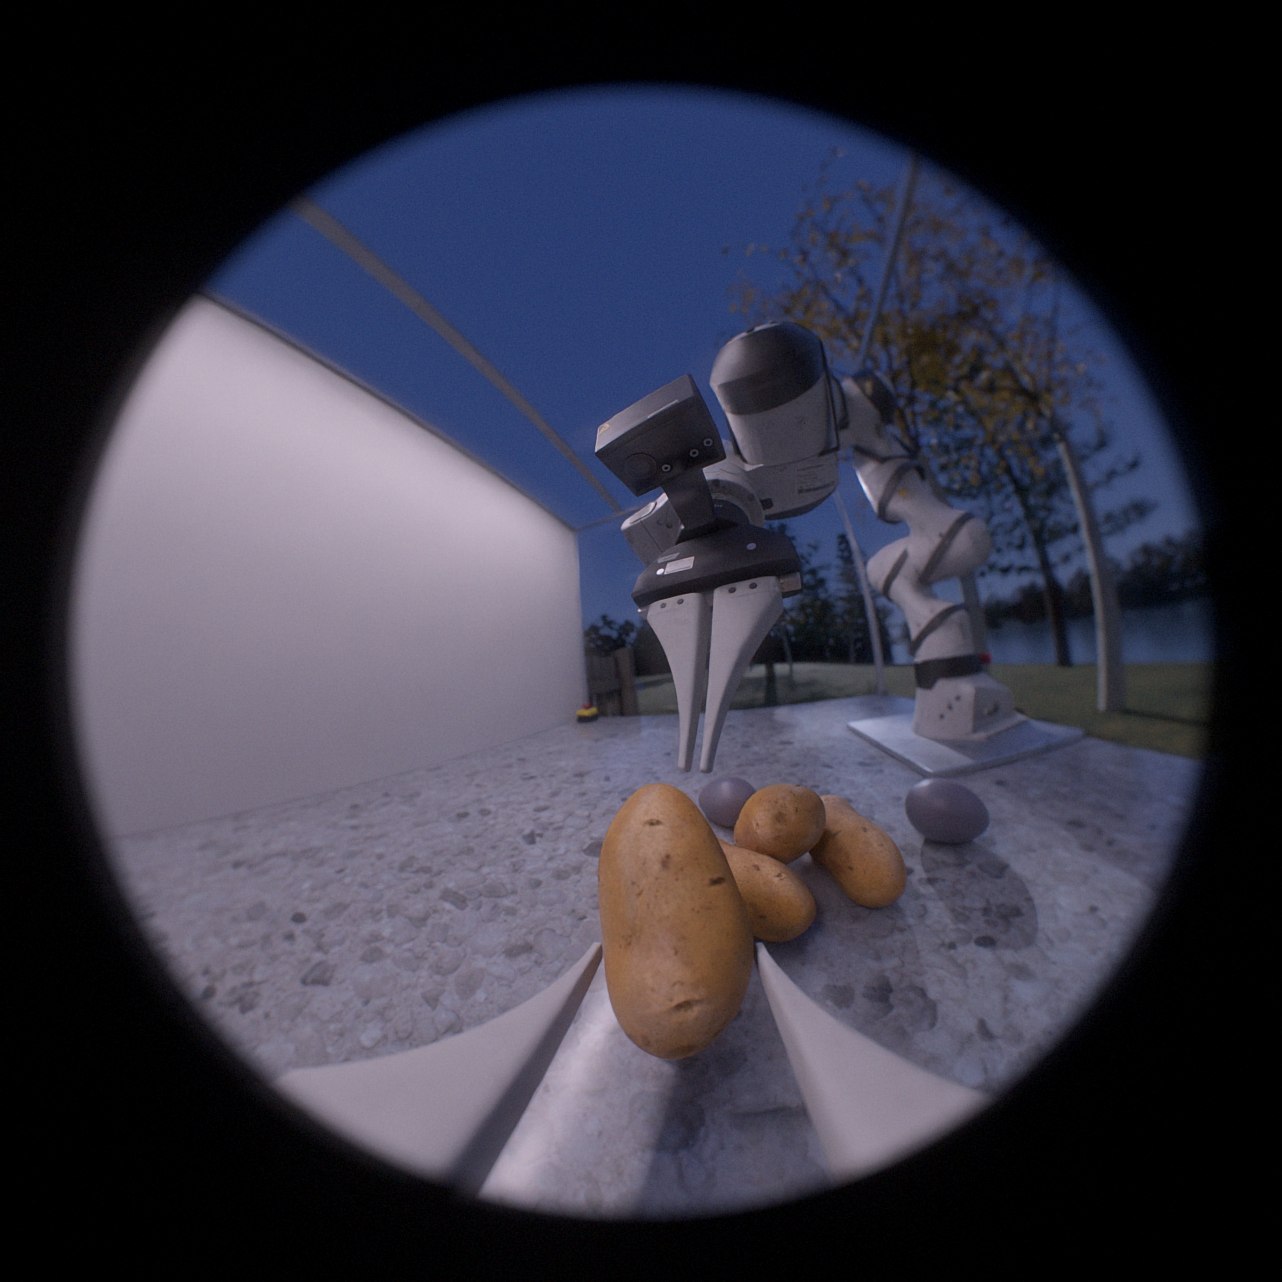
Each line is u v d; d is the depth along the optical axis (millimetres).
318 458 269
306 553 284
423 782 400
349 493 350
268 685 220
